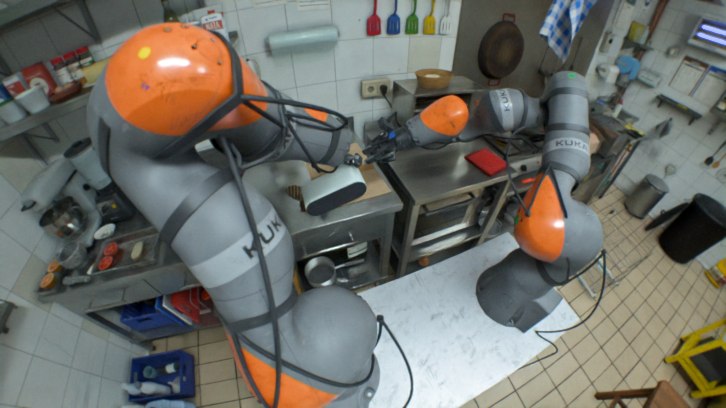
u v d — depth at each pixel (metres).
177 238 0.239
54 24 0.553
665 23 1.376
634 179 2.152
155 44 0.164
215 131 0.258
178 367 1.189
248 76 0.259
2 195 0.597
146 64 0.163
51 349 0.661
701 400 0.829
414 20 1.095
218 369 1.261
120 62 0.160
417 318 0.765
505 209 1.985
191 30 0.187
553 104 0.577
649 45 1.541
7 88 0.539
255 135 0.328
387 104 1.413
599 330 1.306
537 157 1.367
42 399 0.539
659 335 1.186
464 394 0.591
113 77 0.162
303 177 1.156
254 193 0.286
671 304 1.323
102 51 0.706
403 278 0.869
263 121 0.324
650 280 1.502
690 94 1.388
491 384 0.601
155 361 1.214
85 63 0.656
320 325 0.336
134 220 0.981
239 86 0.230
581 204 0.491
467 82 1.250
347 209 1.011
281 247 0.294
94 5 0.588
